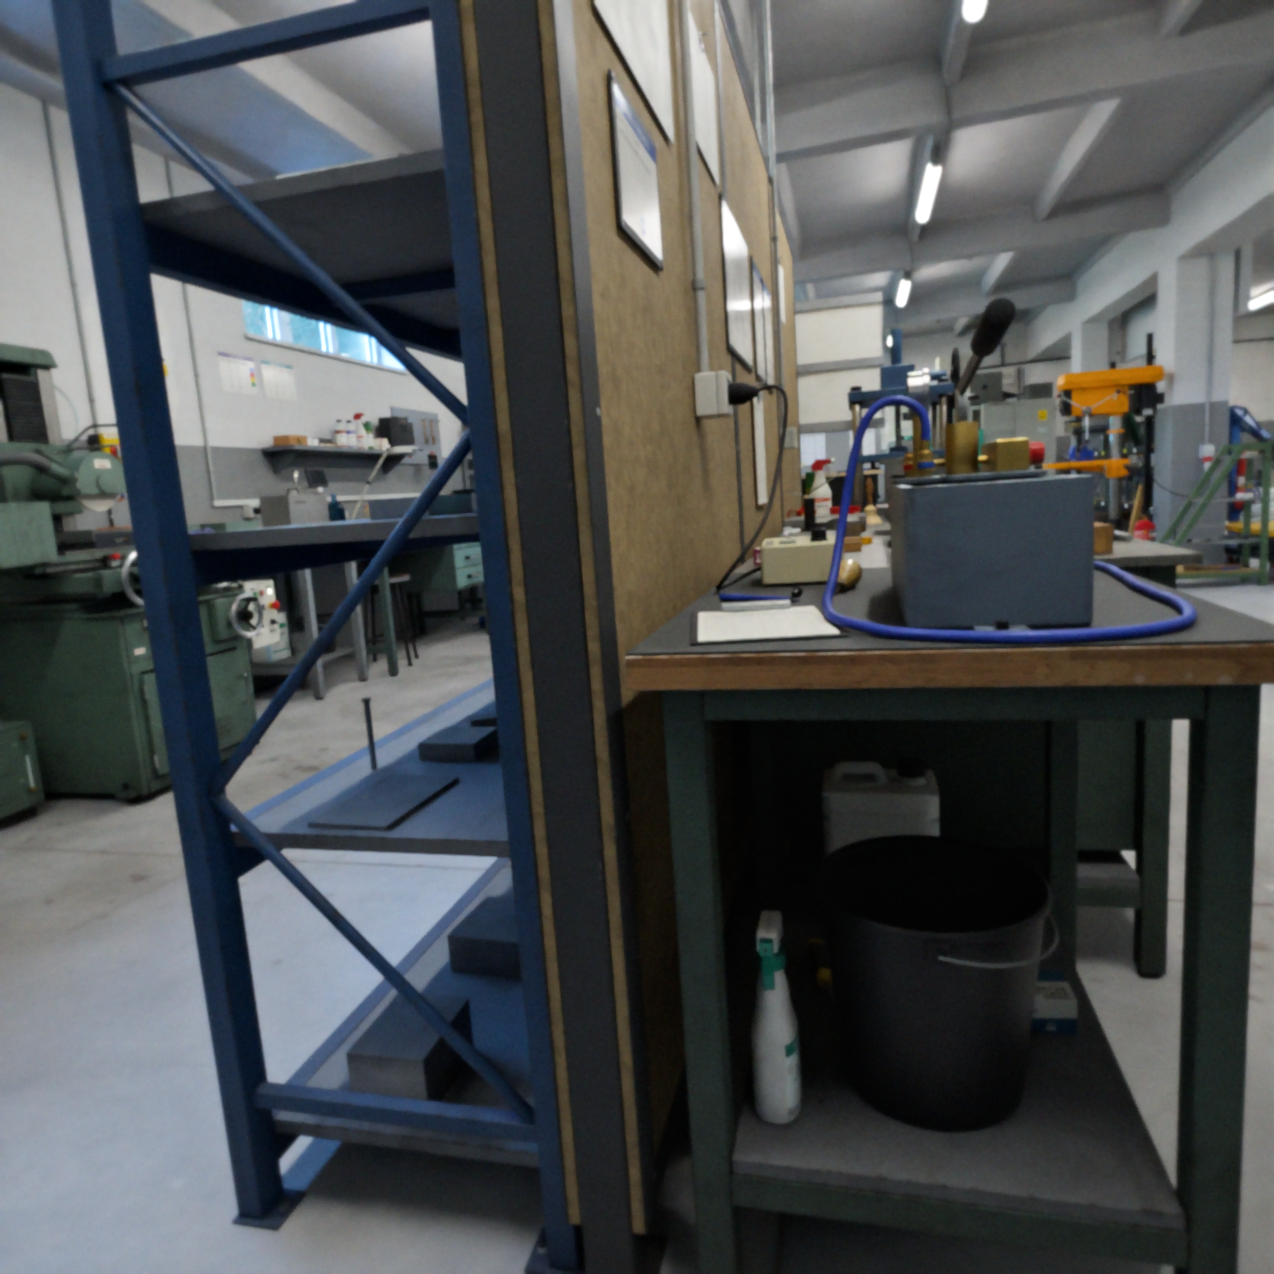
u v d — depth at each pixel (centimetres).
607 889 96.0
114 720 301.2
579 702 92.8
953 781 169.4
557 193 85.0
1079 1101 105.0
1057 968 133.0
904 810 143.0
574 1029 99.5
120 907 223.4
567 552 90.4
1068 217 699.2
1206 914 82.9
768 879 164.4
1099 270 882.8
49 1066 158.8
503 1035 139.0
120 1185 128.9
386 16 90.2
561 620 91.8
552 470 89.4
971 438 113.1
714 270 174.6
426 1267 111.4
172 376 439.5
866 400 352.4
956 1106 100.3
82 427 387.5
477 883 195.5
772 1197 99.1
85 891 234.7
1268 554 646.9
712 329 170.0
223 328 476.1
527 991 103.7
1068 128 548.2
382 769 140.2
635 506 107.2
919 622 90.3
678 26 144.2
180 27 323.5
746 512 213.4
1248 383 1200.4
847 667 84.4
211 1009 116.0
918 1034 99.1
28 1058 161.7
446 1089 126.3
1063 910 152.2
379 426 615.2
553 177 84.9
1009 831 168.4
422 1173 127.2
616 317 101.1
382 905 214.3
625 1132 100.5
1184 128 568.3
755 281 242.4
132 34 348.8
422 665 536.5
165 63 97.0
